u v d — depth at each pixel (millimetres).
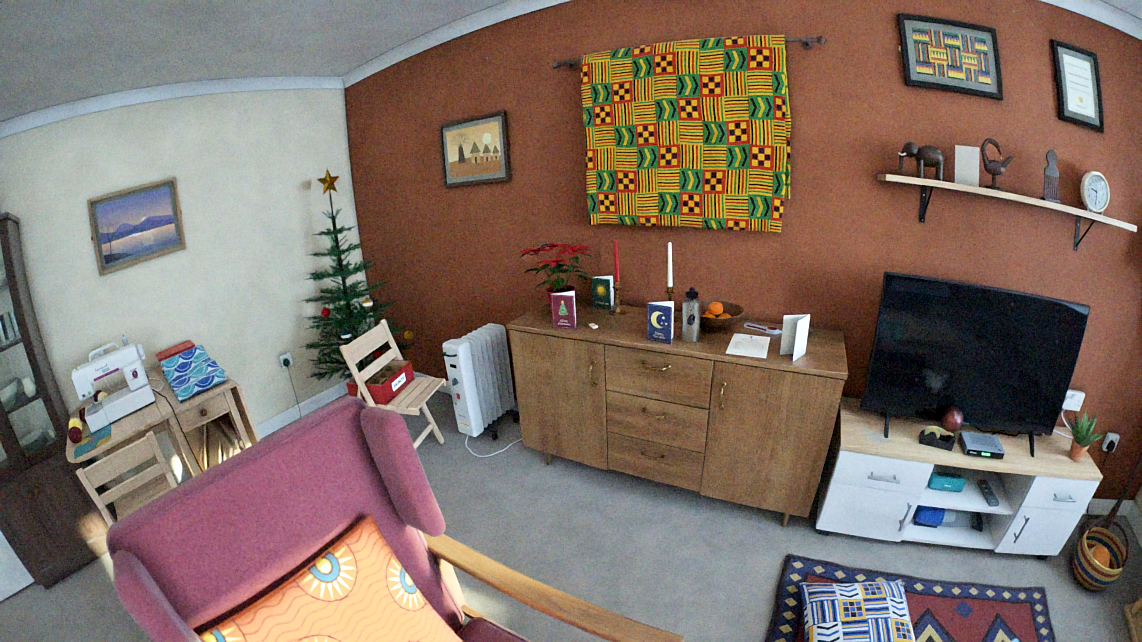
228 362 2287
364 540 731
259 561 595
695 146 1633
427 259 2764
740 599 1341
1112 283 820
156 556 433
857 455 1355
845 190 1449
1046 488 915
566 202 2116
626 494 1991
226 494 570
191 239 1966
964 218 1206
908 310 1271
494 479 2155
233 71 1794
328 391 3003
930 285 1199
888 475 1304
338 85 2634
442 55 2177
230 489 579
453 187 2454
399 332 3191
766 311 1788
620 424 1831
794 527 1633
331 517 737
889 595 1065
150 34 964
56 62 660
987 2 807
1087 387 983
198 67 1525
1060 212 928
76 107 1078
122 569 327
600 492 2020
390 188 2743
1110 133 646
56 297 1219
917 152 1156
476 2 1766
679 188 1730
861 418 1512
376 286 2650
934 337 1238
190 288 2006
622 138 1772
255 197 2305
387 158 2670
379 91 2519
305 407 2829
